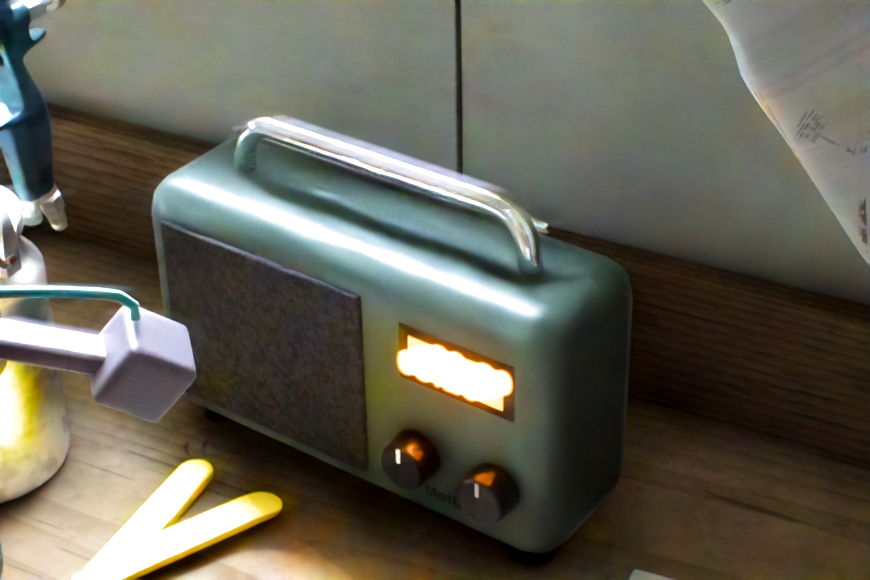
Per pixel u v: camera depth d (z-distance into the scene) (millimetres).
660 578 843
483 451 839
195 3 1027
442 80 971
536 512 841
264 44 1018
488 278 817
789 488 927
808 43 374
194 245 894
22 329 517
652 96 913
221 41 1032
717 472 939
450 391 832
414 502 922
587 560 882
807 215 906
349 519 911
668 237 953
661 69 903
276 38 1012
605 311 816
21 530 907
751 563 878
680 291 941
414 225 859
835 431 940
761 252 930
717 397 966
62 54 1099
